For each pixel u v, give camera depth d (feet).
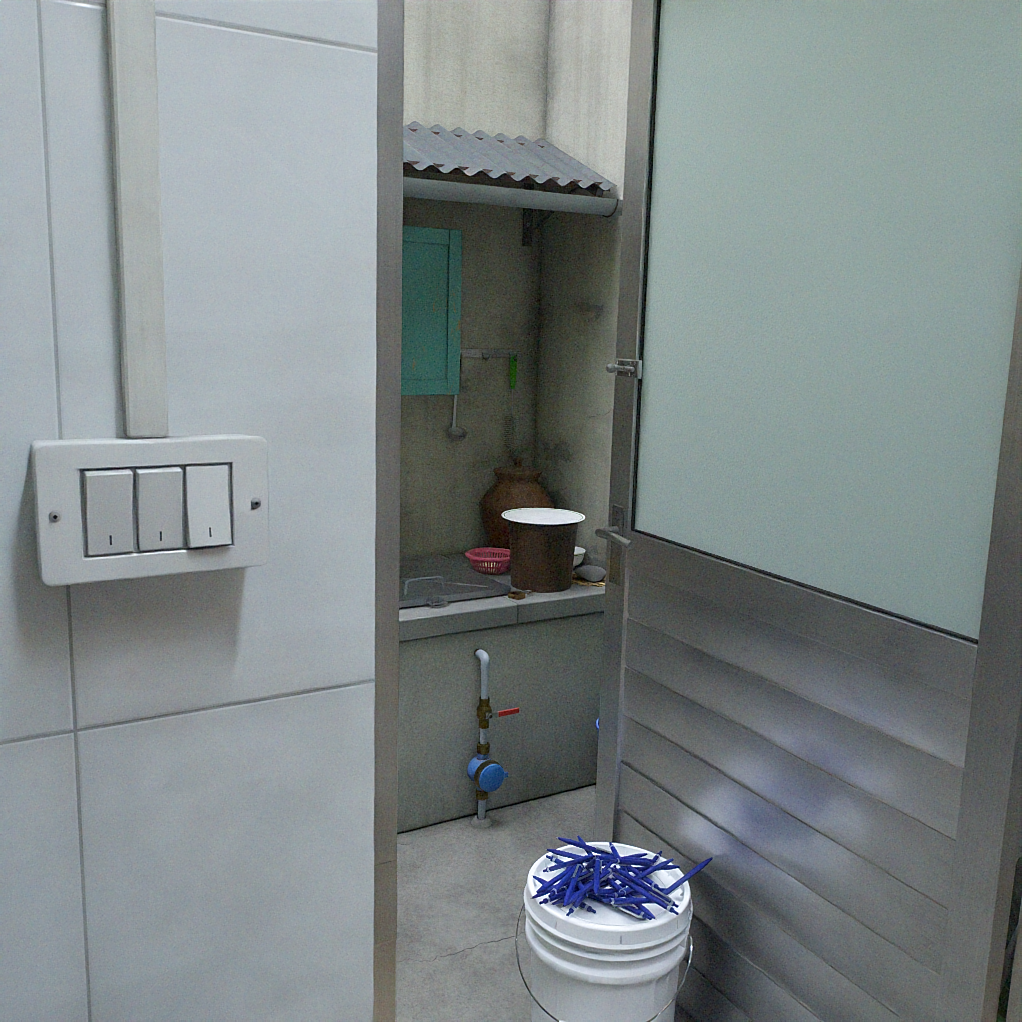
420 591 9.721
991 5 4.275
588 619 10.209
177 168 1.877
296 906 2.258
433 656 9.360
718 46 5.758
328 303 2.066
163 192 1.872
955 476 4.569
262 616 2.105
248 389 2.012
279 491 2.079
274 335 2.021
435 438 11.338
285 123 1.963
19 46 1.718
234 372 1.993
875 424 4.946
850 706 5.176
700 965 6.396
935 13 4.513
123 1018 2.097
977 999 4.578
